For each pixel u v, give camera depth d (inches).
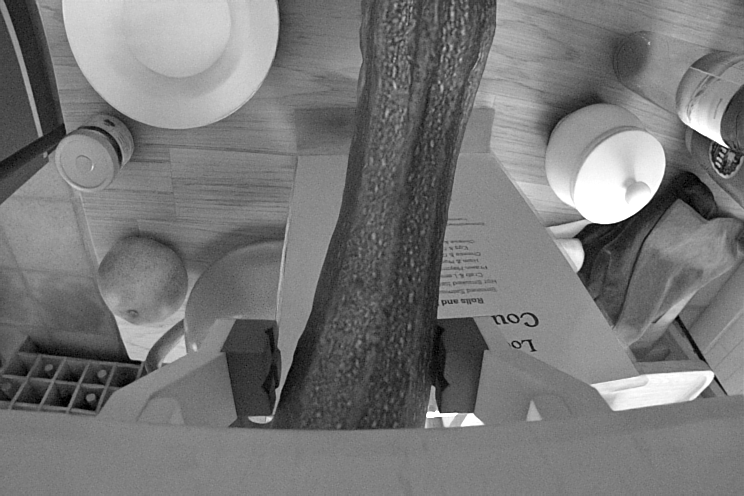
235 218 13.80
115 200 12.88
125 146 11.00
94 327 56.60
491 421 3.45
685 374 19.57
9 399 51.70
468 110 3.69
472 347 3.46
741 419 1.97
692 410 2.10
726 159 10.89
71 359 55.10
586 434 1.99
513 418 3.22
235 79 10.43
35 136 34.32
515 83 11.73
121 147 10.76
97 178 10.46
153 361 13.46
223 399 3.38
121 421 2.08
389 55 3.41
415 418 3.45
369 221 3.52
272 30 9.71
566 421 2.13
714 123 7.78
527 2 10.26
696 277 15.73
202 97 10.64
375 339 3.29
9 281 49.90
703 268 15.61
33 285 50.73
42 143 19.50
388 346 3.32
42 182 41.76
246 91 10.61
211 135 11.94
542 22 10.62
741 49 11.22
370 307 3.37
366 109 3.72
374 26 3.37
